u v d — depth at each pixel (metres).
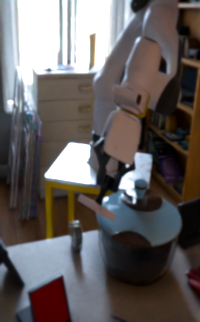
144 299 0.839
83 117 2.610
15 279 0.876
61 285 0.730
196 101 2.418
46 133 2.543
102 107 1.420
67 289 0.855
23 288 0.850
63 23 3.023
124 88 0.782
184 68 2.943
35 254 0.967
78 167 1.485
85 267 0.930
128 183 1.376
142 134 3.237
